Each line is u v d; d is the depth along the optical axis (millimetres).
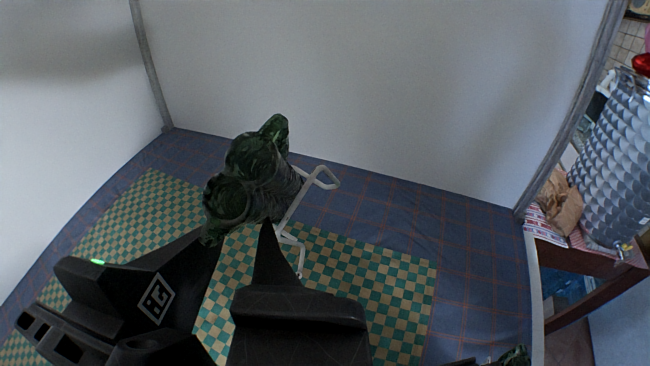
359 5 310
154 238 389
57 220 369
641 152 286
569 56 214
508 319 273
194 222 420
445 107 368
